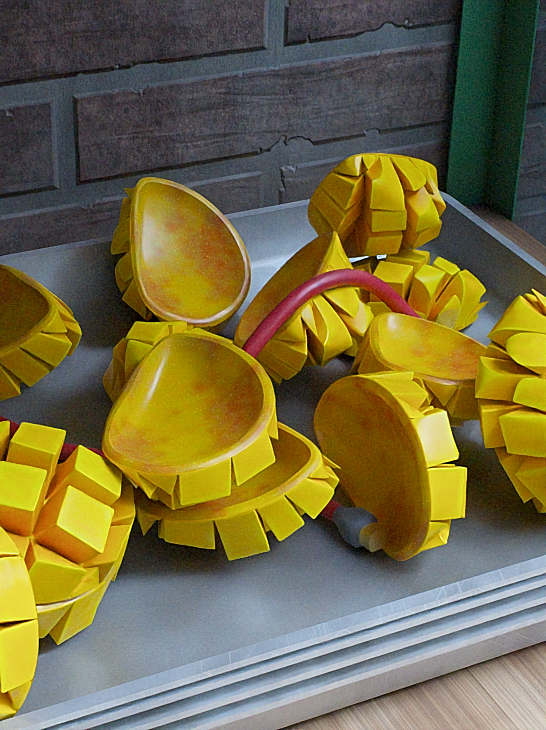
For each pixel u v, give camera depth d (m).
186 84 0.851
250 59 0.861
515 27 0.908
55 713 0.502
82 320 0.780
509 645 0.602
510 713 0.584
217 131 0.874
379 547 0.619
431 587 0.606
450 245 0.844
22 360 0.689
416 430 0.595
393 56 0.902
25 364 0.691
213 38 0.845
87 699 0.508
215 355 0.621
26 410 0.708
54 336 0.689
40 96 0.816
